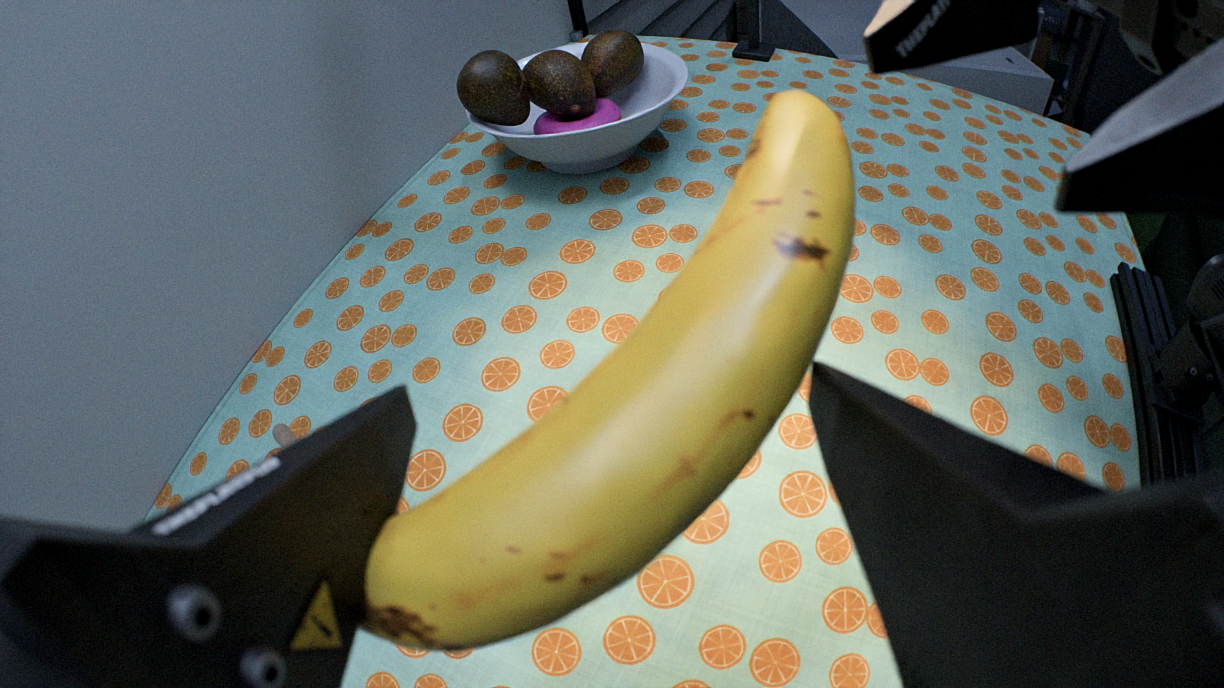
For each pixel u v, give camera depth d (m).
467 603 0.076
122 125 0.294
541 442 0.085
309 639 0.063
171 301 0.396
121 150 0.302
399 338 0.476
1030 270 0.397
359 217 0.592
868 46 0.084
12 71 0.186
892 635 0.065
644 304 0.448
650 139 0.599
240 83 0.385
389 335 0.481
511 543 0.077
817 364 0.091
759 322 0.086
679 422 0.081
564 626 0.308
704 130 0.596
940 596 0.054
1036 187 0.463
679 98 0.654
